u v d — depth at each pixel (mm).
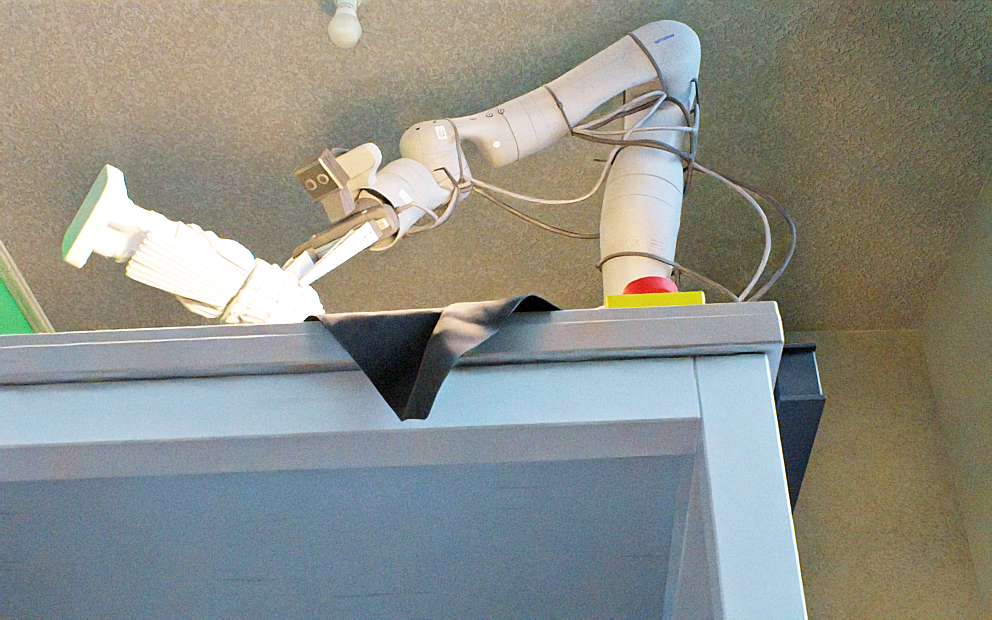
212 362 824
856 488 3311
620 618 1171
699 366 813
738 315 821
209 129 2896
